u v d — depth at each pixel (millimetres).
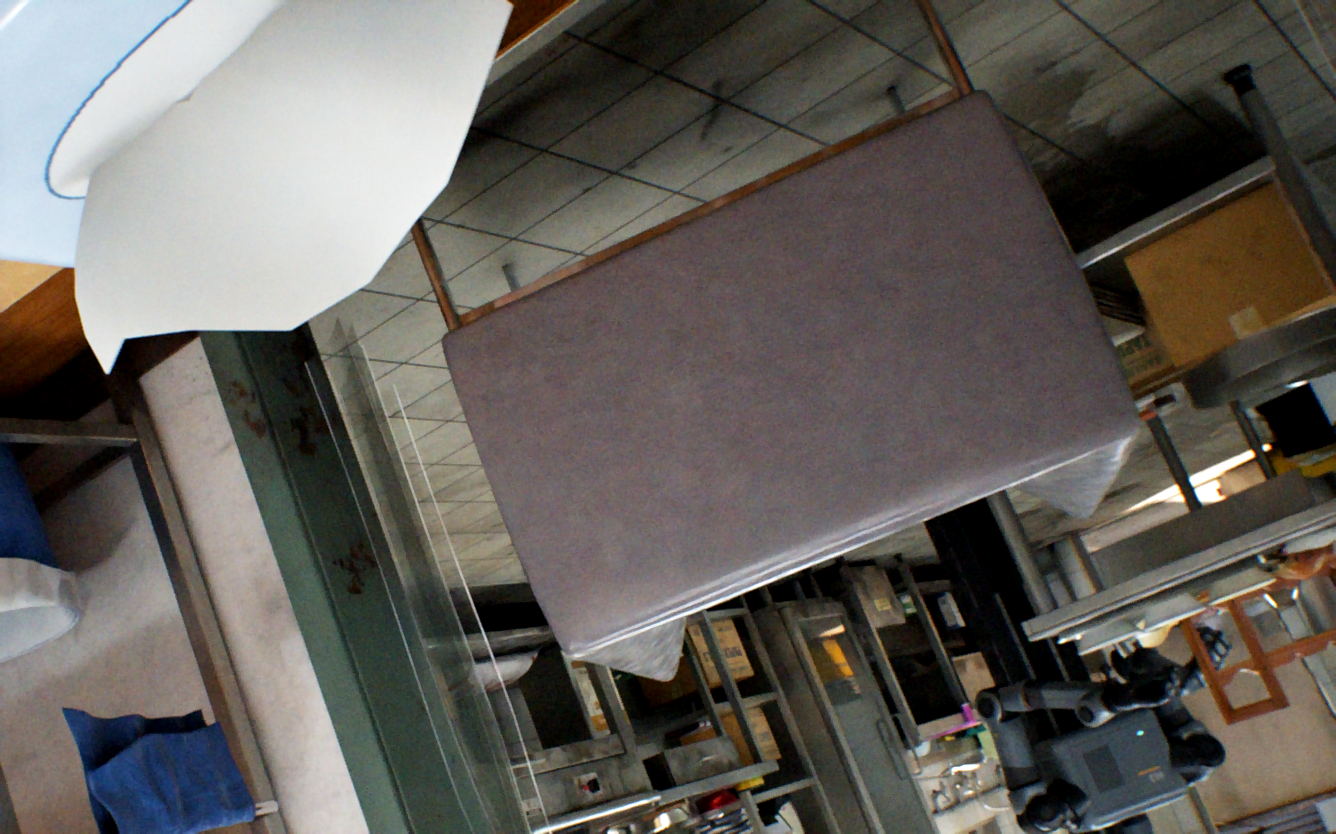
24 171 355
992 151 1920
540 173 2479
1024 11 2538
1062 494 2244
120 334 361
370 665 2252
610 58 2213
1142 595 3193
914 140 1947
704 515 1959
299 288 348
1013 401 1880
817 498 1928
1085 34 2707
